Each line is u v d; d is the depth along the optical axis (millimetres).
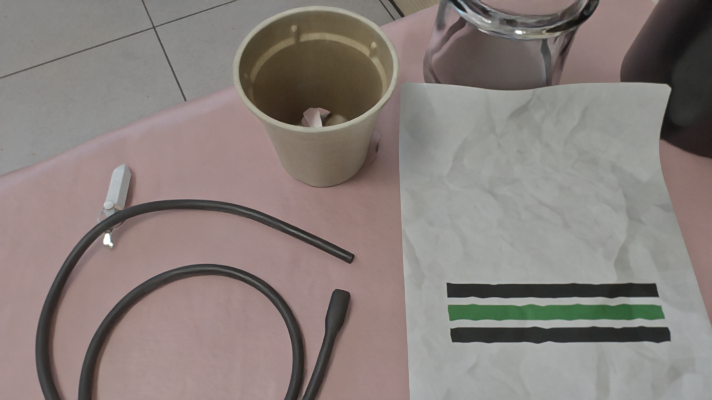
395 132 387
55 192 360
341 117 388
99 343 310
